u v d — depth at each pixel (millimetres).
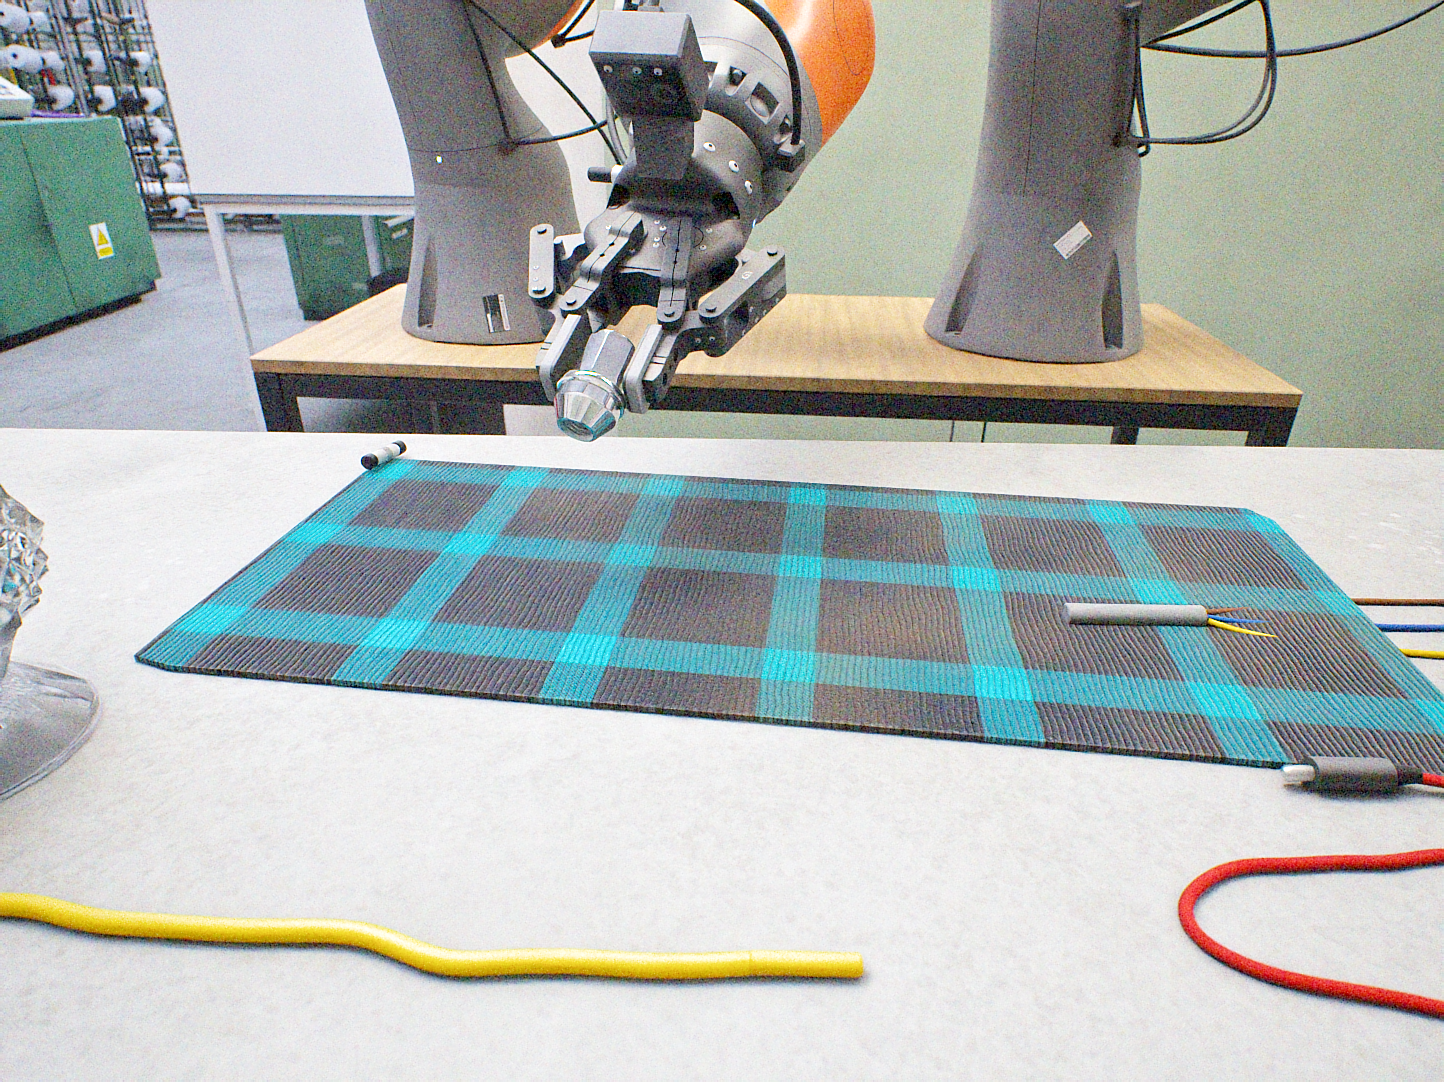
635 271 424
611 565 427
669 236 423
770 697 336
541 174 937
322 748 313
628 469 542
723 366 895
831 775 303
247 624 378
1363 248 1767
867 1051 216
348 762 306
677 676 348
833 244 1777
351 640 368
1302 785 301
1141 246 1771
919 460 560
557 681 344
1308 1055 217
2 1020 221
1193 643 372
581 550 441
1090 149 850
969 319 947
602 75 389
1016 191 892
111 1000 226
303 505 491
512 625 379
